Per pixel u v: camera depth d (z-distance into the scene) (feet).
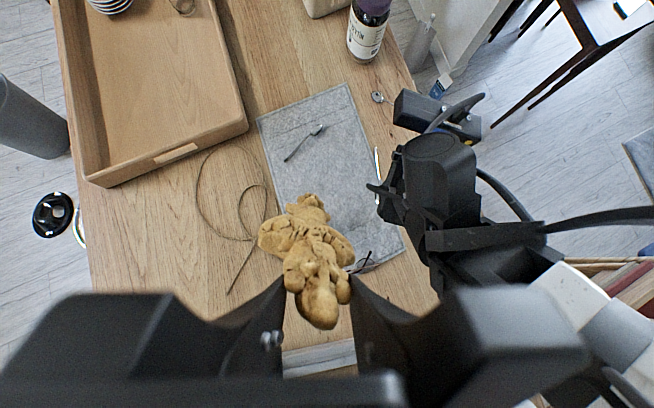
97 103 1.558
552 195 4.559
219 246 1.477
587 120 4.969
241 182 1.565
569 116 4.947
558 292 0.515
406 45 4.915
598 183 4.703
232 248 1.482
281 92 1.715
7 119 3.097
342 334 1.445
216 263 1.457
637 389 0.360
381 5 1.427
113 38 1.655
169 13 1.732
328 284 0.412
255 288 1.450
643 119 5.107
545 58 5.182
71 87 1.433
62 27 1.501
